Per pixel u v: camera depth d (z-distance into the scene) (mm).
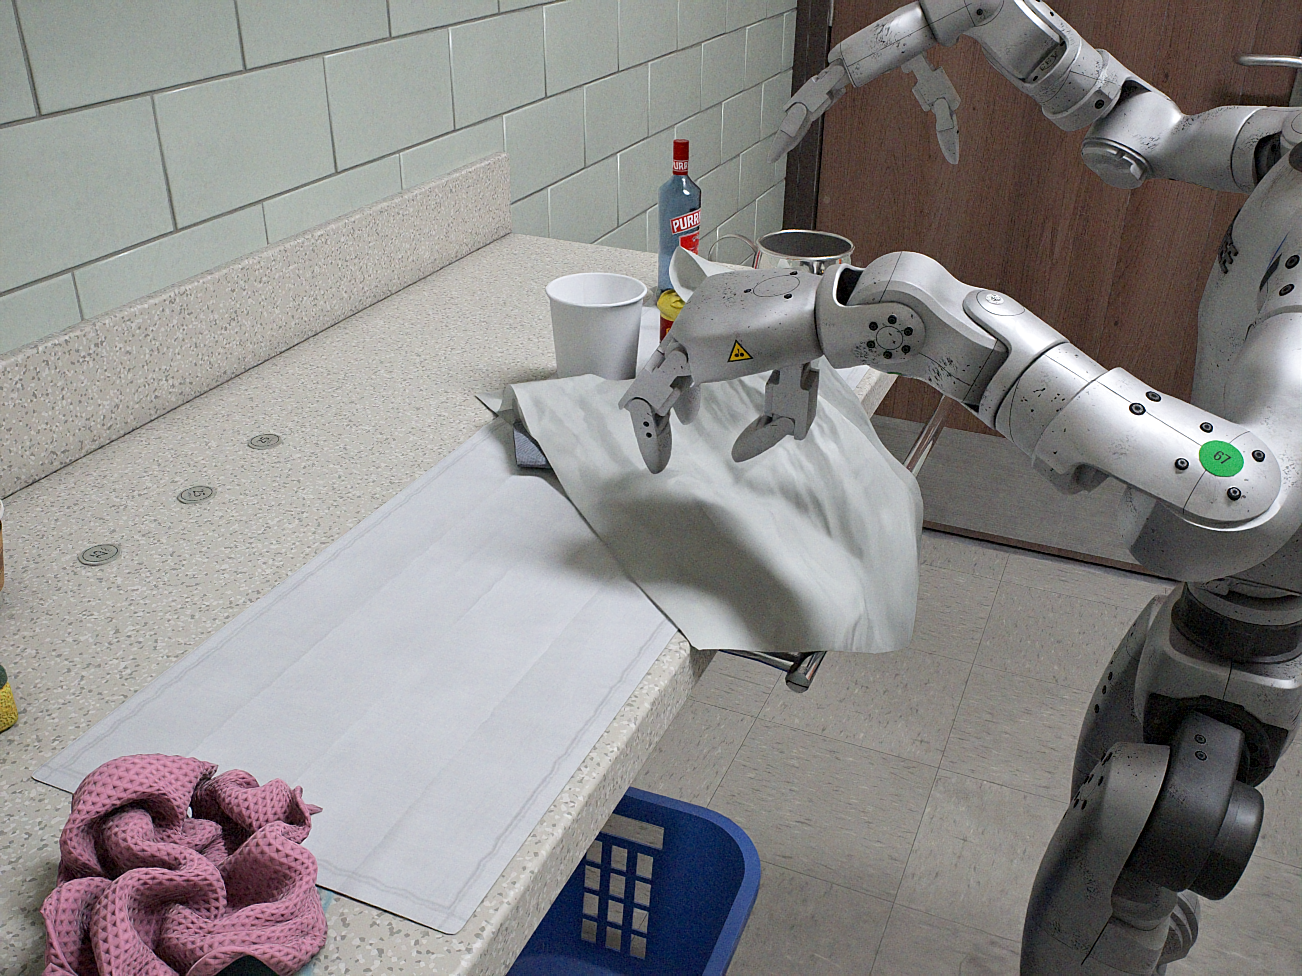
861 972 1588
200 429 920
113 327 877
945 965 1599
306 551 766
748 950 1616
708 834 1454
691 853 1475
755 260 1042
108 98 849
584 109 1526
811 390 714
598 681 651
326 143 1076
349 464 873
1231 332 769
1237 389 630
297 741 604
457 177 1259
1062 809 1861
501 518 805
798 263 1004
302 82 1031
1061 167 2178
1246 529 571
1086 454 596
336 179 1099
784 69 2231
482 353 1063
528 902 533
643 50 1650
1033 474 2447
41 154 808
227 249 988
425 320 1133
